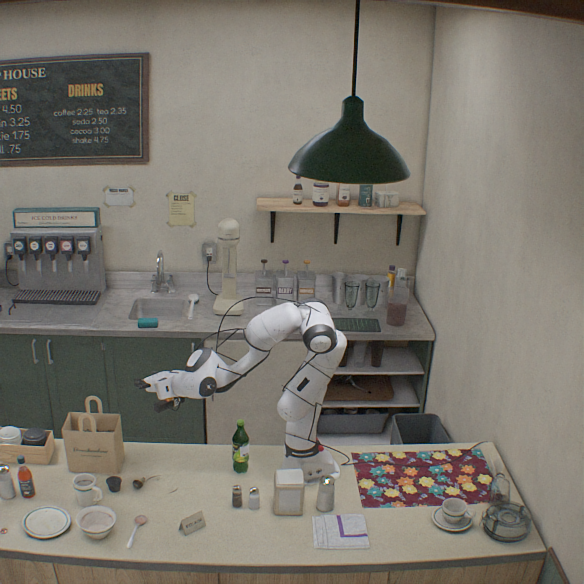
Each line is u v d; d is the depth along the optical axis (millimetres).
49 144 3972
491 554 2188
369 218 4275
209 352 2330
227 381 2372
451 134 3574
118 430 2556
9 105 3863
